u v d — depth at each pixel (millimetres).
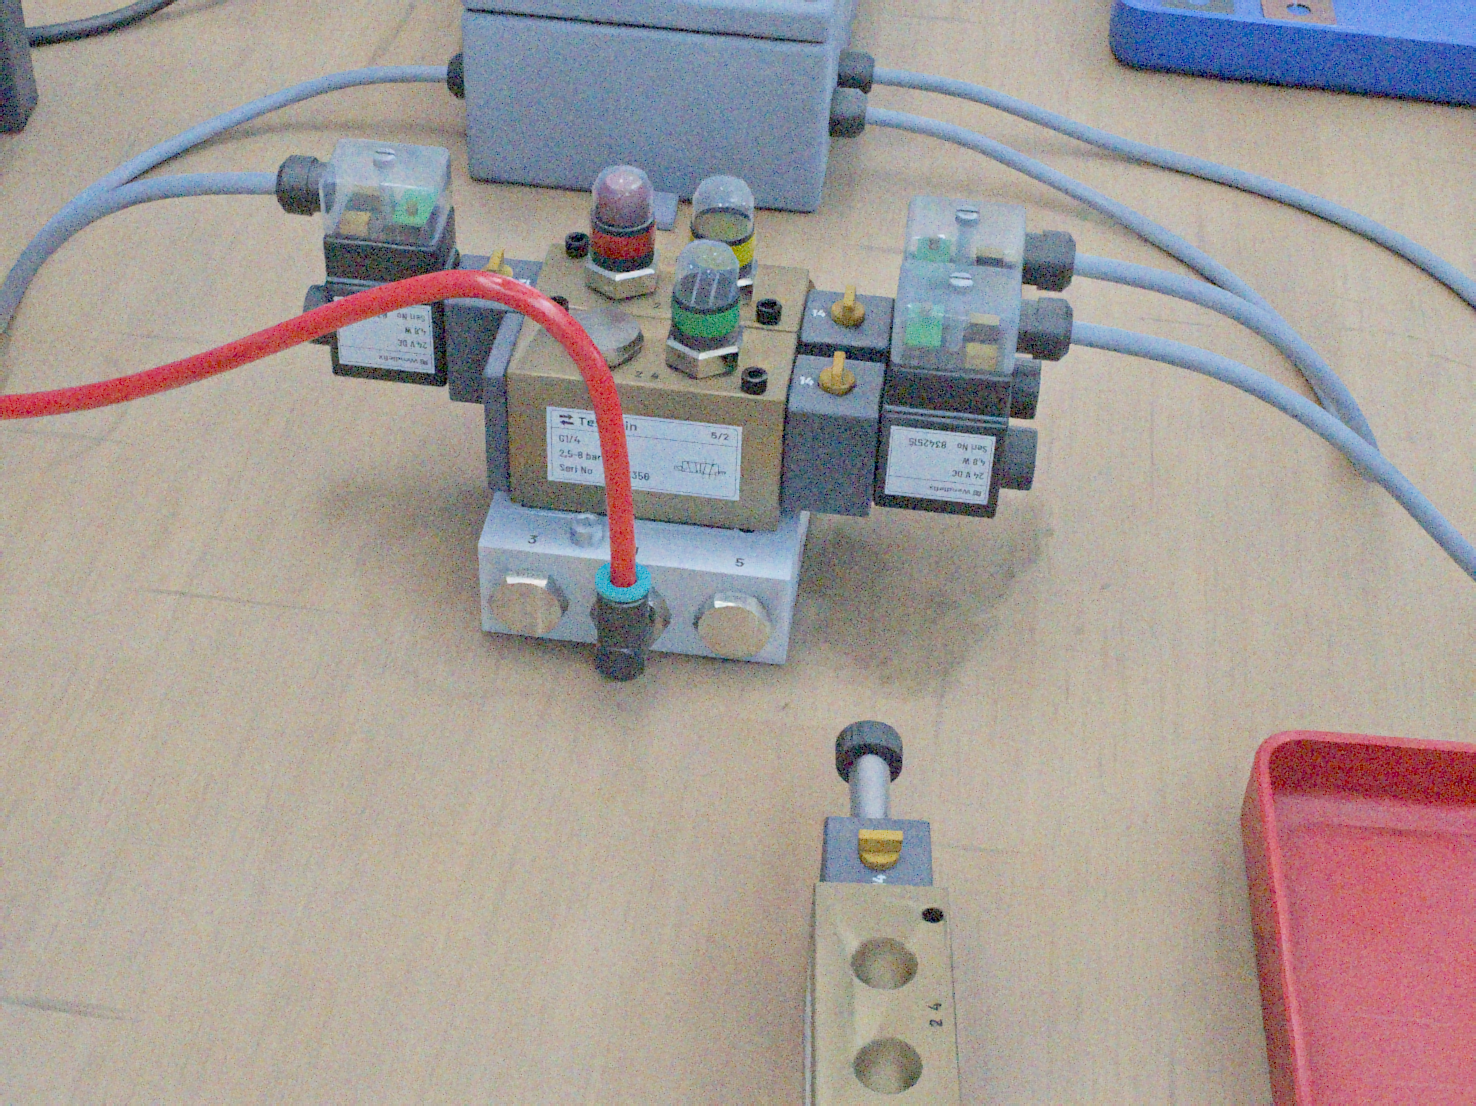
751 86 703
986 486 555
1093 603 599
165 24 807
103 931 508
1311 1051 490
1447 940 514
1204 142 772
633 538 536
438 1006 496
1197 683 578
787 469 560
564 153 727
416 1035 490
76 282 690
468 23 702
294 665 572
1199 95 795
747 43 695
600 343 549
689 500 567
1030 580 605
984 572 607
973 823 541
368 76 749
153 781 542
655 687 571
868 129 771
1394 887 525
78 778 542
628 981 503
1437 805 540
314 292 591
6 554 599
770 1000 500
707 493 564
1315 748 532
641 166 726
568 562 565
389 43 802
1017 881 528
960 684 575
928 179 749
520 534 569
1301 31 784
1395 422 661
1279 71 794
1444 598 605
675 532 571
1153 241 722
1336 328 695
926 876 480
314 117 764
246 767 546
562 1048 489
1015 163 736
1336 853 532
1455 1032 495
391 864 525
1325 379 571
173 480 623
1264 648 589
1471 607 603
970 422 544
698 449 556
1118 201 743
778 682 573
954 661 581
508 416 557
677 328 545
